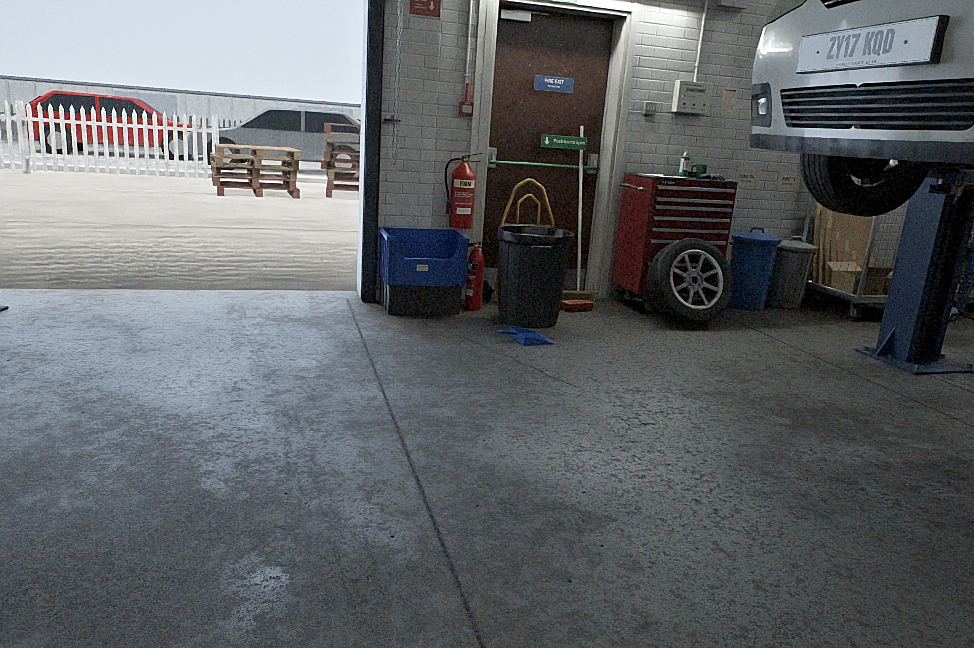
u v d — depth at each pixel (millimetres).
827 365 4163
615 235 5363
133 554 1935
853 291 5368
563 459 2696
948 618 1915
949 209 4174
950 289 4232
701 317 4734
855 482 2681
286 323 4216
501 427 2948
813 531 2309
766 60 2645
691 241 4786
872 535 2311
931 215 4116
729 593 1954
